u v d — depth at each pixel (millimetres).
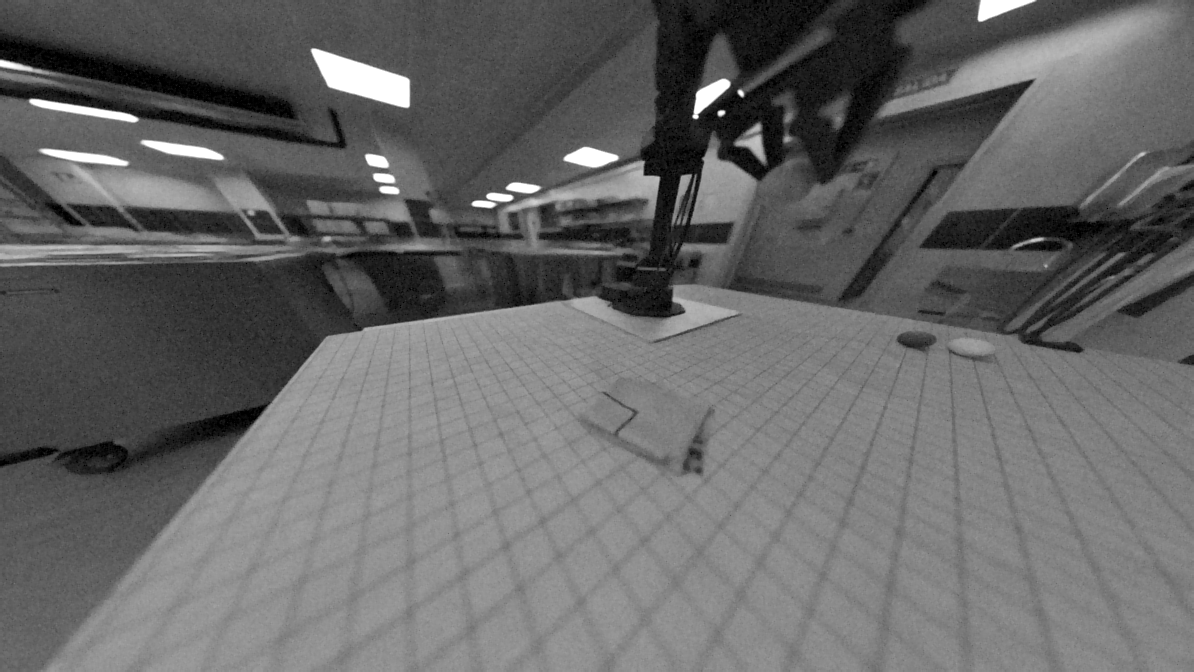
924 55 1483
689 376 338
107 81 1845
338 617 118
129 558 587
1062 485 192
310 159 4143
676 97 232
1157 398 310
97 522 659
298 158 4103
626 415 249
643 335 466
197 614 118
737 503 174
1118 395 315
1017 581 136
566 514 164
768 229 3770
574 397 288
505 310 644
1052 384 338
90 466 762
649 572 136
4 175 4326
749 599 127
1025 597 130
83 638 110
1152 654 112
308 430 231
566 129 2569
